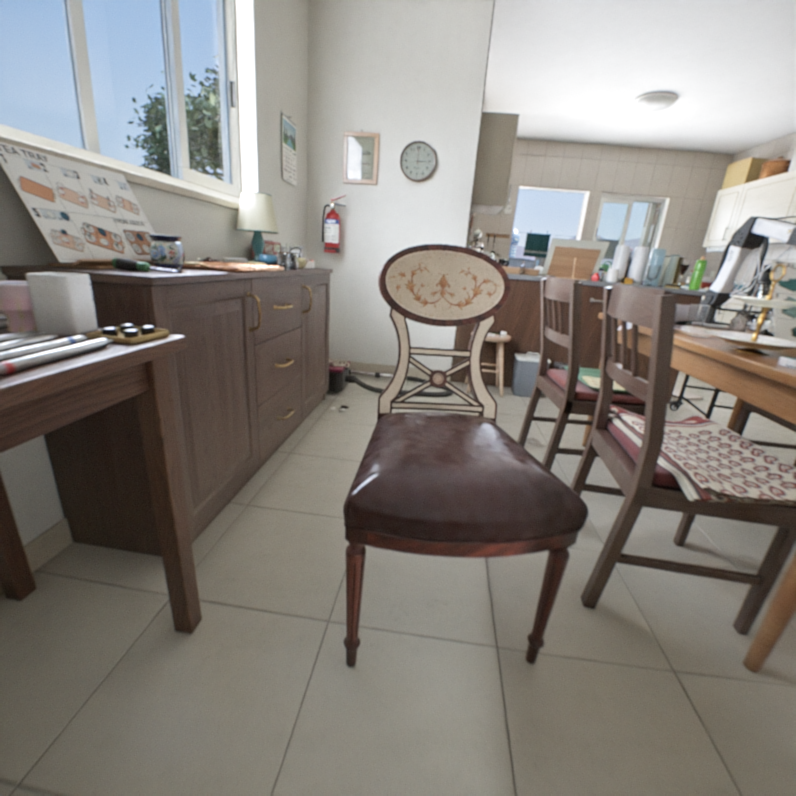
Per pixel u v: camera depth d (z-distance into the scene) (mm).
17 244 998
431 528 753
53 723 768
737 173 4741
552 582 880
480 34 2555
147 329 753
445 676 934
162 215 1511
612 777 757
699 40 2857
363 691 887
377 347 3324
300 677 906
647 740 824
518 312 3104
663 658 1014
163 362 780
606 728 844
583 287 2991
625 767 774
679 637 1079
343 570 1234
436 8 2535
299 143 2744
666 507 1018
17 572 1009
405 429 1009
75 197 1052
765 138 4571
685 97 3783
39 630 955
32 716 776
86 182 1106
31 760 707
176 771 716
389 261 1148
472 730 825
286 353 1857
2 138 913
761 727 858
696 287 2911
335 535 1388
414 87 2695
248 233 2188
